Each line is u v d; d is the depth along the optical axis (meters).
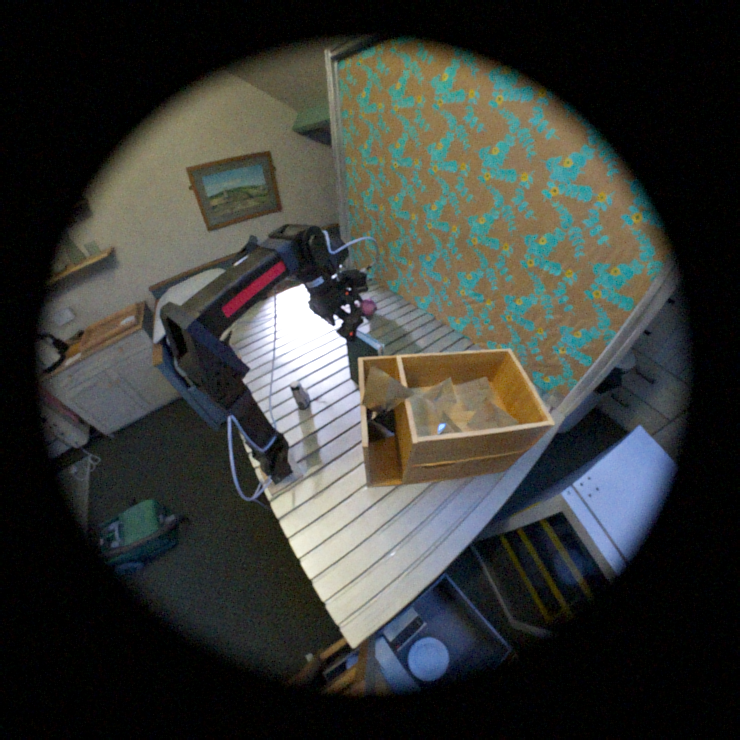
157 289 1.546
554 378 0.659
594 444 1.382
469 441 0.395
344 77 0.685
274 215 1.828
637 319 0.389
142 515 0.987
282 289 1.575
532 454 0.571
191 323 0.235
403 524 0.485
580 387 0.563
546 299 0.583
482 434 0.379
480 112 0.460
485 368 0.553
